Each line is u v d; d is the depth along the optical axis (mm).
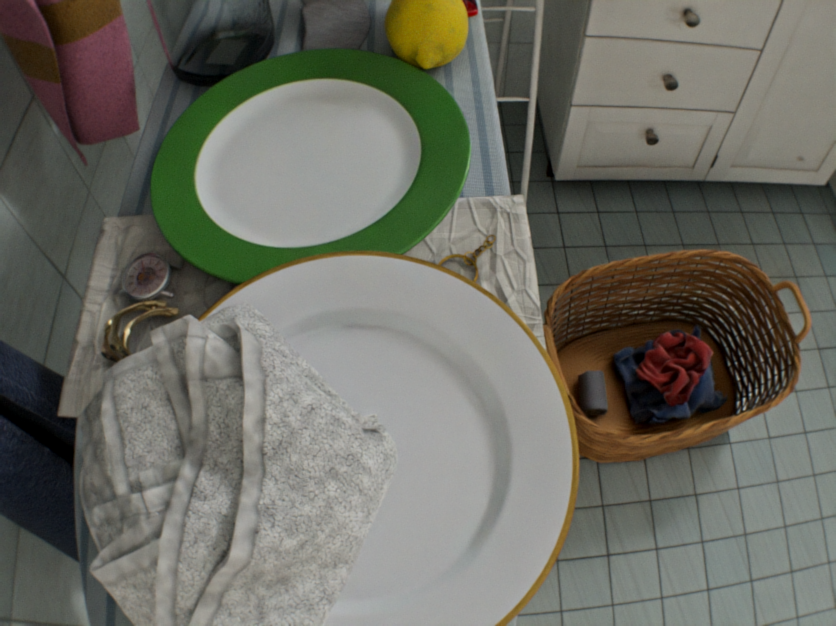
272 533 304
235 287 456
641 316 1393
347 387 403
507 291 450
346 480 329
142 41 1017
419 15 512
